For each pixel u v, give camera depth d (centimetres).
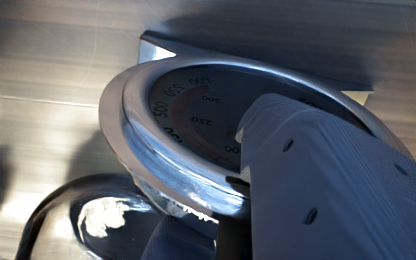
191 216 6.3
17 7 11.3
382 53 11.1
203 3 10.8
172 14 11.0
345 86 11.1
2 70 12.4
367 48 11.0
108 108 7.4
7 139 13.7
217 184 5.7
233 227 5.4
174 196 5.7
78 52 11.9
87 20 11.3
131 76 8.1
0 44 12.0
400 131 12.2
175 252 6.6
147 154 6.3
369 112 9.0
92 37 11.6
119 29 11.4
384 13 10.5
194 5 10.9
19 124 13.4
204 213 5.5
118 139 6.6
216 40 11.3
